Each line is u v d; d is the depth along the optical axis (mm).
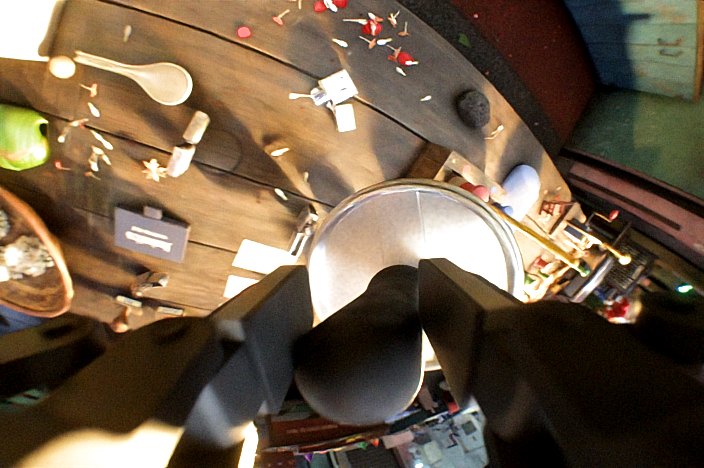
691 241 661
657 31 489
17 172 159
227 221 322
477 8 795
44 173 182
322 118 287
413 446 4764
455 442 4787
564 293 1096
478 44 905
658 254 1291
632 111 1009
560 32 941
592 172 1253
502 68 1008
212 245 335
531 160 444
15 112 111
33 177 175
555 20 888
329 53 243
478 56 942
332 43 237
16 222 179
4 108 101
